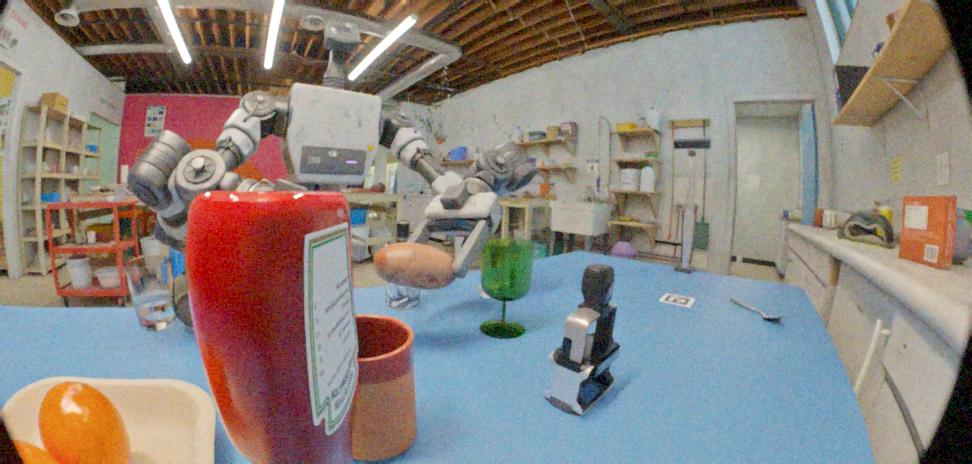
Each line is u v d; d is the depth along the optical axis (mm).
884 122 568
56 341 133
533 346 405
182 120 4471
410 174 6914
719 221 2588
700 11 2748
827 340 264
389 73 5745
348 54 5059
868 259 239
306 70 5898
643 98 3207
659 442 195
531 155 4665
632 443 201
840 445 89
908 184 400
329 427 92
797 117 3123
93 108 2327
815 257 634
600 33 3772
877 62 336
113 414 82
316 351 91
